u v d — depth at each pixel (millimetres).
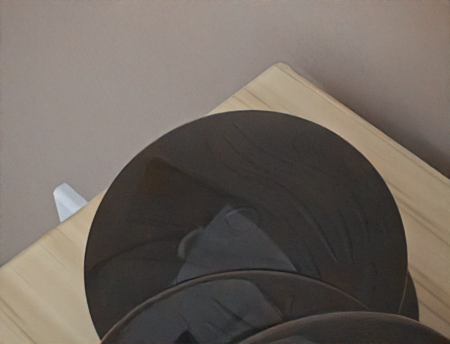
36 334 351
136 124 589
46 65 631
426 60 389
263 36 455
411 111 411
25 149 733
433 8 372
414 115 411
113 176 651
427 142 415
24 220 820
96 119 623
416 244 363
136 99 572
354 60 419
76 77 611
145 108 570
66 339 350
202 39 491
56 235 372
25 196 787
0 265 935
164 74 535
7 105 712
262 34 454
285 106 398
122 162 630
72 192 710
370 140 388
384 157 384
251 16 453
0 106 722
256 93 402
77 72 606
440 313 349
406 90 407
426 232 366
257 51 464
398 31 391
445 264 359
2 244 896
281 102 399
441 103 396
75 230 373
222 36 477
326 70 436
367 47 409
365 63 415
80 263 365
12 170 776
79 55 592
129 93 574
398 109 416
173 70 526
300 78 406
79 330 351
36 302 358
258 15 449
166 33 511
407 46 392
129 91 573
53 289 360
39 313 356
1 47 664
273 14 441
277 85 404
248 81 483
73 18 572
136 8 518
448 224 367
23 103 690
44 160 719
